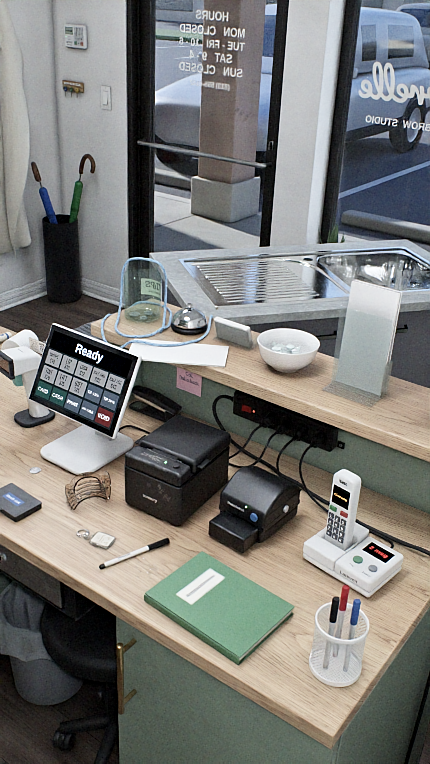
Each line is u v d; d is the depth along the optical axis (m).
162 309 1.858
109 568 1.385
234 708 1.236
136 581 1.358
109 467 1.671
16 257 4.196
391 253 2.737
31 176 4.282
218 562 1.387
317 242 3.729
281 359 1.536
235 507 1.462
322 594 1.349
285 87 3.408
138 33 3.842
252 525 1.450
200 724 1.311
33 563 1.425
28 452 1.710
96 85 4.052
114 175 4.203
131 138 4.051
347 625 1.285
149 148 4.080
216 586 1.331
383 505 1.591
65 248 4.354
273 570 1.399
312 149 3.437
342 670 1.196
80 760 1.879
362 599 1.342
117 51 3.890
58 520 1.501
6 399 1.919
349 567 1.352
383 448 1.584
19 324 4.209
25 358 1.721
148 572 1.380
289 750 1.189
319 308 2.230
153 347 1.653
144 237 4.329
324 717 1.121
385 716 1.356
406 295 2.357
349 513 1.363
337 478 1.355
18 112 3.862
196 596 1.307
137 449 1.509
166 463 1.469
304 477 1.669
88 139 4.223
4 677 2.092
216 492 1.593
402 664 1.335
